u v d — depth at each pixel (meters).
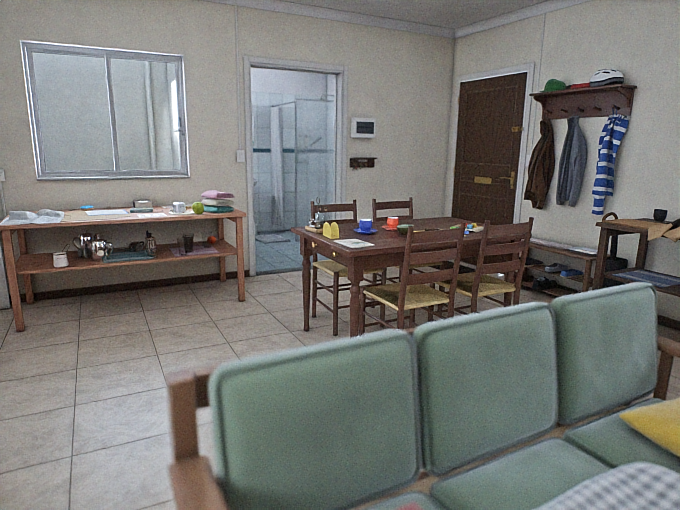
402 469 1.199
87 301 3.958
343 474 1.113
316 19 4.559
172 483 0.981
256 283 4.554
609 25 3.759
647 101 3.557
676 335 3.412
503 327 1.342
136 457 1.993
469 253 3.025
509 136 4.768
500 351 1.332
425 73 5.251
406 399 1.199
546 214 4.462
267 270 5.035
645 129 3.590
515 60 4.615
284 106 7.036
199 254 3.865
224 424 0.997
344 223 3.653
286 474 1.039
